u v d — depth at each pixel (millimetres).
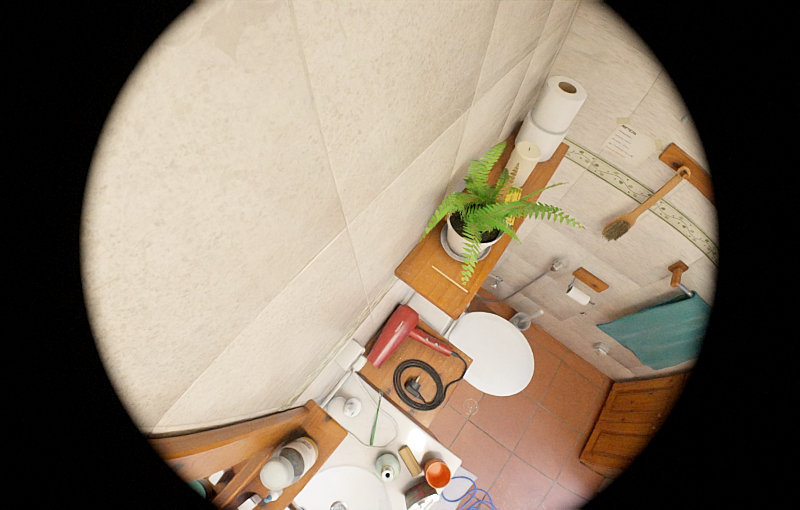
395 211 371
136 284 122
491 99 427
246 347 253
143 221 109
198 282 158
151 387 166
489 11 246
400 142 267
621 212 874
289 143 157
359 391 886
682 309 839
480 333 1368
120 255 107
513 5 279
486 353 1324
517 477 1427
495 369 1293
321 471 773
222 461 300
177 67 86
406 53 191
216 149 121
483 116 446
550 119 612
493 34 286
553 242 1193
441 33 209
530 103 753
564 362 1727
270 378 353
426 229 393
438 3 182
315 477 801
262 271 207
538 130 643
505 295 1814
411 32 180
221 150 124
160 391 177
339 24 132
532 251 1328
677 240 788
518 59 416
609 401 1520
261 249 192
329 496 836
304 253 243
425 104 262
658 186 727
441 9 189
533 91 684
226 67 102
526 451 1491
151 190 105
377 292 570
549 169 710
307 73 138
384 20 154
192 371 200
